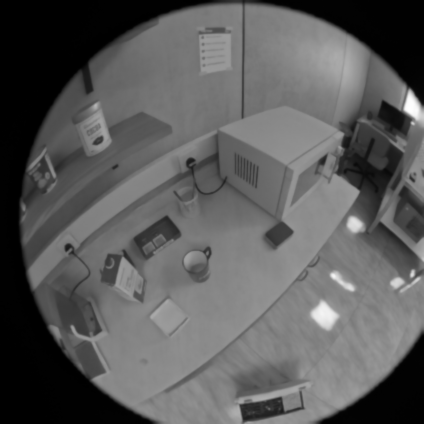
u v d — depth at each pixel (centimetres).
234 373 110.1
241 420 77.0
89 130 32.0
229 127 72.7
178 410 85.4
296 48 74.4
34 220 25.5
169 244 72.3
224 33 47.9
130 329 51.9
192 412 85.6
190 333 53.3
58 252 49.8
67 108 31.1
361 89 185.5
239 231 76.3
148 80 46.0
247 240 74.0
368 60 147.8
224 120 81.6
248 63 66.4
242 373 110.1
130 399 34.6
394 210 171.1
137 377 41.2
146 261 68.1
